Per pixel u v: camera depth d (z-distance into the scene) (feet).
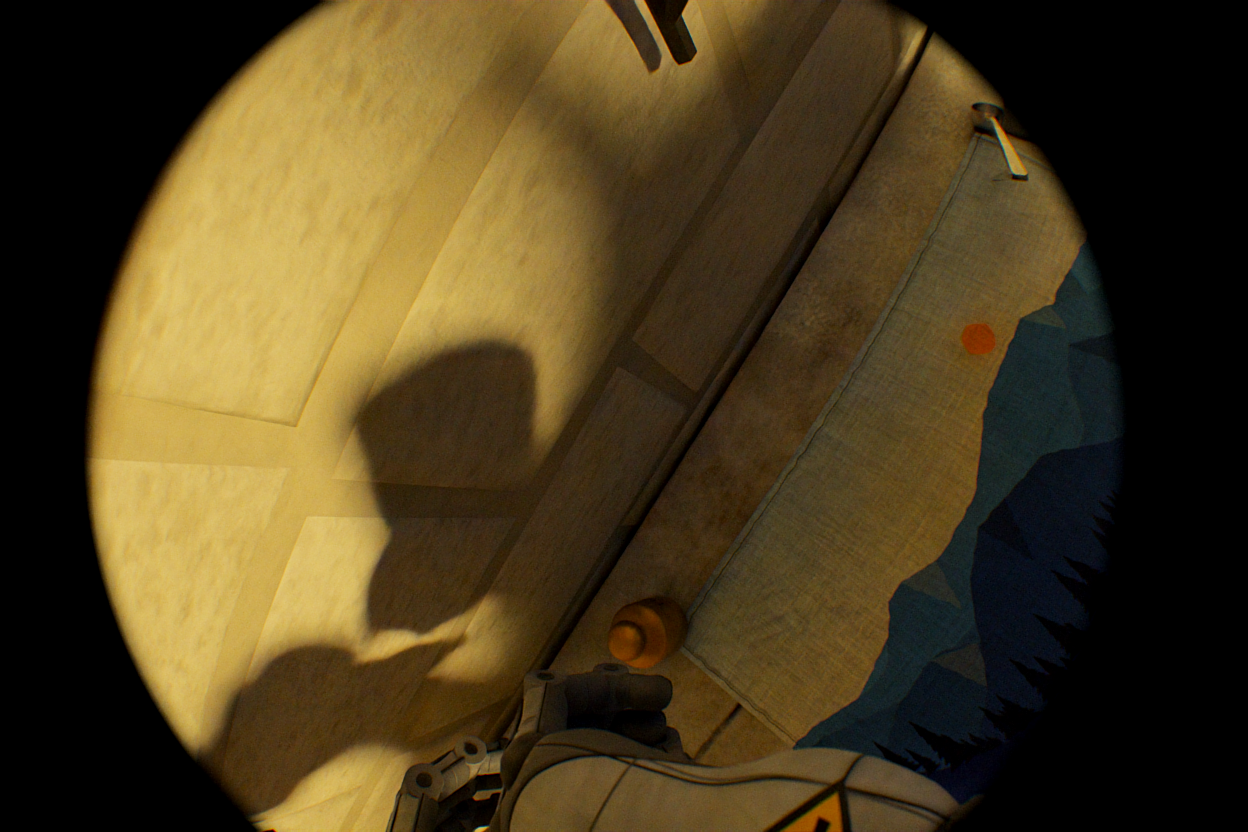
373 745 0.952
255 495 0.479
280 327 0.408
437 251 0.505
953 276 1.064
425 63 0.375
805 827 0.239
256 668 0.597
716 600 1.241
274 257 0.373
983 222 1.038
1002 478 0.961
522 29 0.427
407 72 0.369
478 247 0.534
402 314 0.514
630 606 1.183
